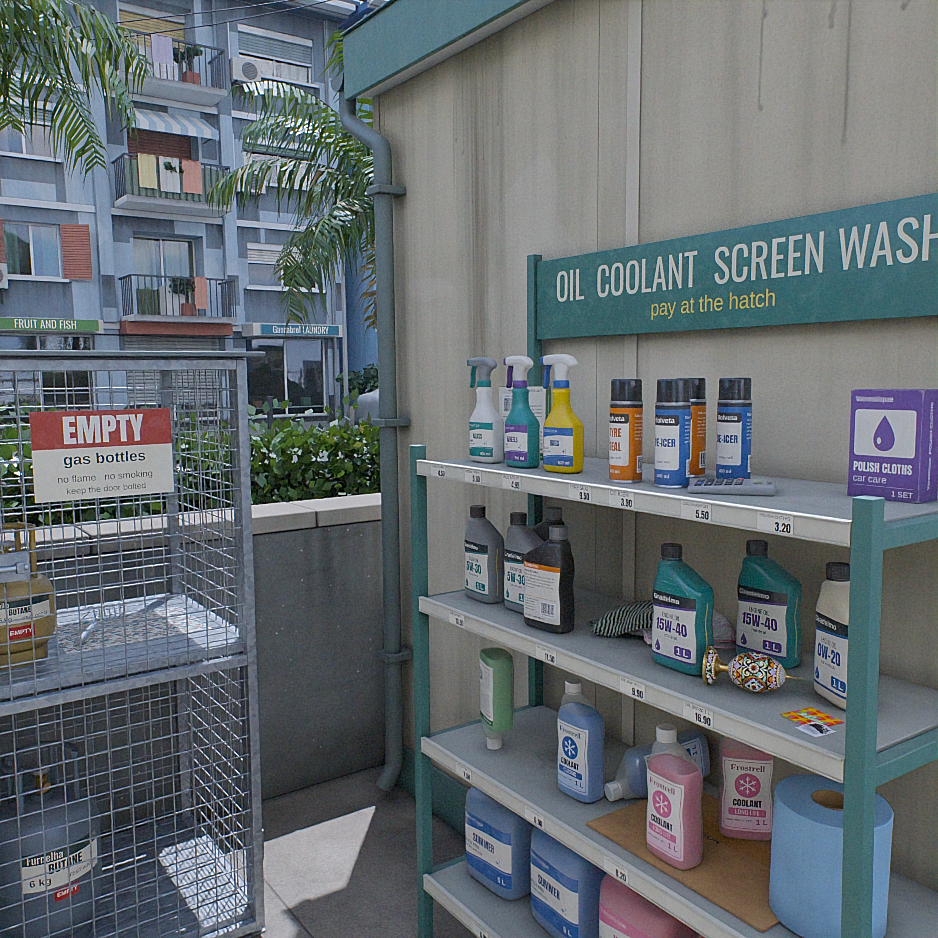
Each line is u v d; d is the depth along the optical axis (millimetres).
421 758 2245
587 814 1854
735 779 1727
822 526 1267
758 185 1799
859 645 1234
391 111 2931
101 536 2723
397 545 2999
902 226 1528
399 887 2576
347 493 3839
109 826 2818
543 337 2320
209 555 2927
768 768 1715
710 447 1943
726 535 1925
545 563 1889
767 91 1769
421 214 2827
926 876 1618
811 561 1759
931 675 1581
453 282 2707
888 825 1422
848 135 1637
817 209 1697
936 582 1561
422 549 2195
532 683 2450
